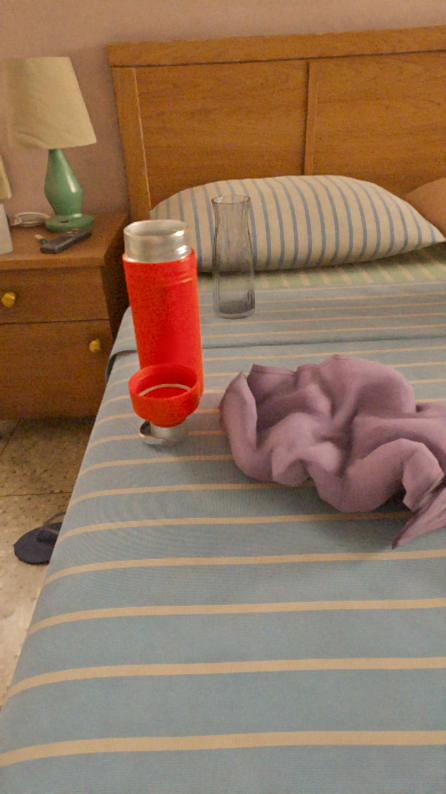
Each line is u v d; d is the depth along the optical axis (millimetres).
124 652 397
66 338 1249
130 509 527
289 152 1382
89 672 386
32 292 1181
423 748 336
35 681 386
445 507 465
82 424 1526
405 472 441
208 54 1252
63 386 1326
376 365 591
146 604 432
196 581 450
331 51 1257
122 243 1446
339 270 1140
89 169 1427
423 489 425
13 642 944
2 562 1100
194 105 1315
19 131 1154
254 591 439
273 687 371
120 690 374
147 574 458
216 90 1298
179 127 1341
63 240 1177
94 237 1258
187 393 564
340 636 402
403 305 946
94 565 470
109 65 1260
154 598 437
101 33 1261
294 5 1243
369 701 361
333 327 877
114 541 492
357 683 372
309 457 478
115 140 1389
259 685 373
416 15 1262
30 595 1027
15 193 1457
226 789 321
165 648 399
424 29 1241
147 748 342
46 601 450
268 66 1274
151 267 558
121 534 499
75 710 364
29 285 1172
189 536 494
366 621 412
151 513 521
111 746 344
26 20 1244
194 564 465
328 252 1086
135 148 1360
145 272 563
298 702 362
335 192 1110
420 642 396
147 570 461
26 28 1253
